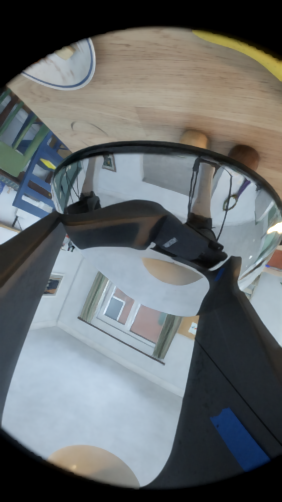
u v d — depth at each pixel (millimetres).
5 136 1712
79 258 3539
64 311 3530
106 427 1727
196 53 196
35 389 1807
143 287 58
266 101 223
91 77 261
